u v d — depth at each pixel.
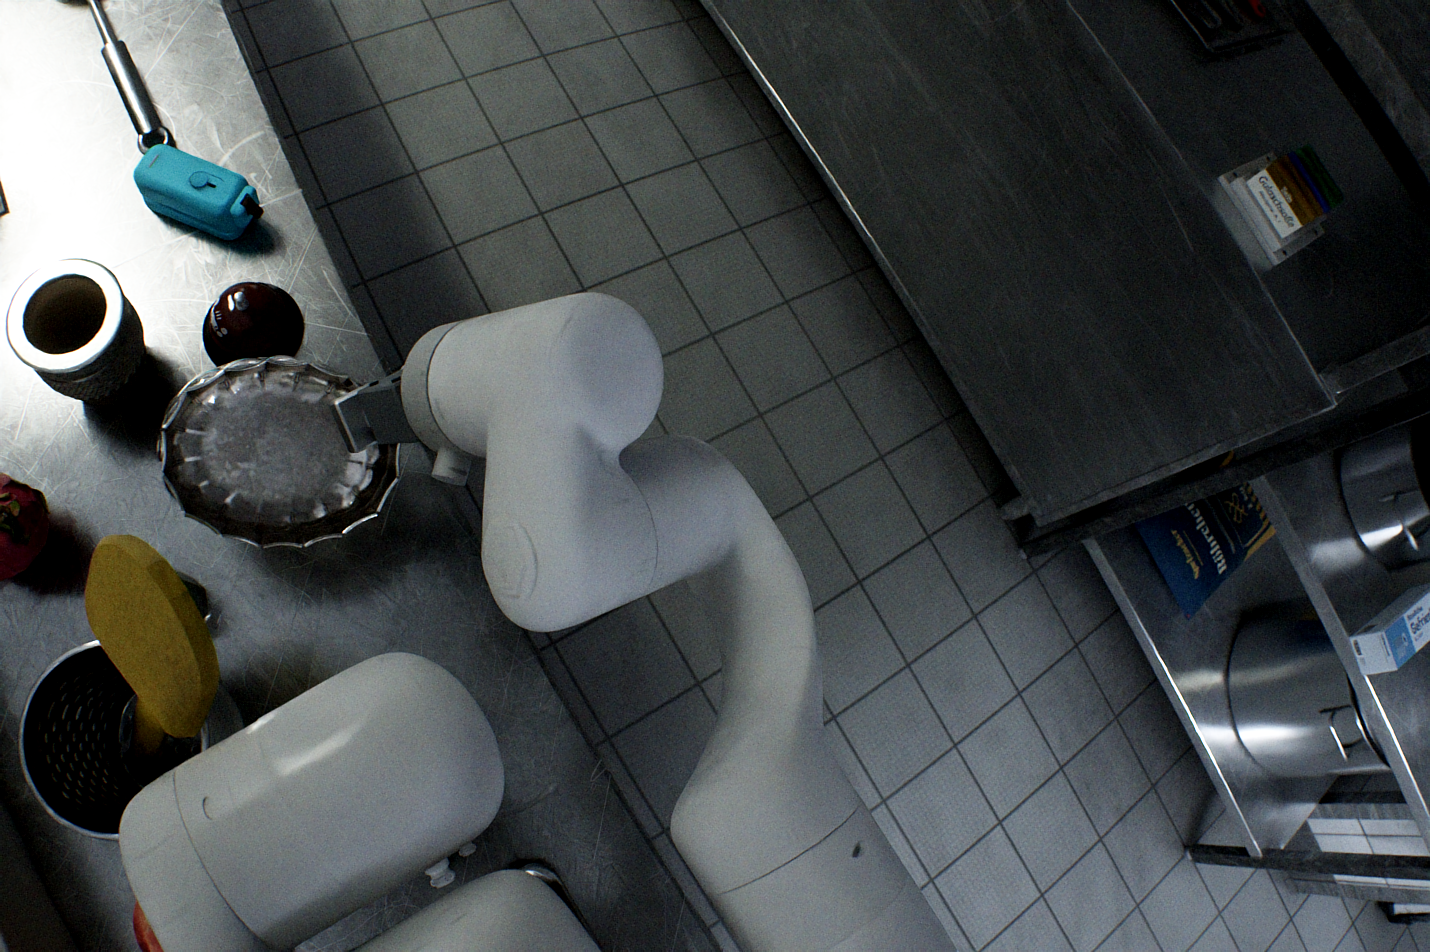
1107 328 1.443
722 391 1.836
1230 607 1.814
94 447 0.590
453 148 1.793
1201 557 1.739
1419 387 1.059
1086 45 1.213
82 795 0.449
